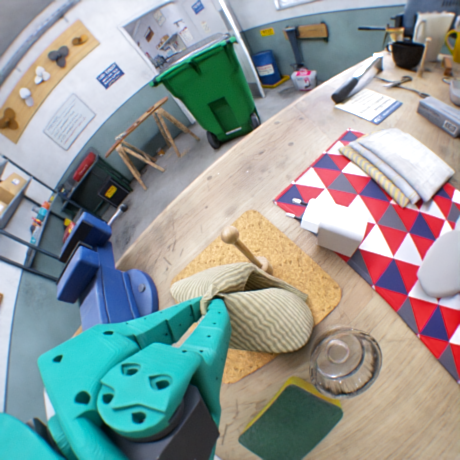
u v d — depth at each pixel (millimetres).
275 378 140
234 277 121
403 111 188
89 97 1494
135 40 3952
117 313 190
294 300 140
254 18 1417
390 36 217
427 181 127
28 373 444
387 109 205
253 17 1406
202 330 67
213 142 1777
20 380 369
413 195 133
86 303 187
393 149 165
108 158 2263
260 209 240
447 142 126
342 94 247
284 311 124
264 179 260
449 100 133
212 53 935
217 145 1861
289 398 103
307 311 140
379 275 137
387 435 54
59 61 868
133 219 2104
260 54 1848
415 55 165
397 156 159
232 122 1690
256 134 322
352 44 963
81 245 193
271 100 2021
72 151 1811
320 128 258
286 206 222
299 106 311
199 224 278
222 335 65
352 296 145
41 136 1339
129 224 2102
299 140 266
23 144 1190
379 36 663
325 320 148
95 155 2029
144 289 246
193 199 312
